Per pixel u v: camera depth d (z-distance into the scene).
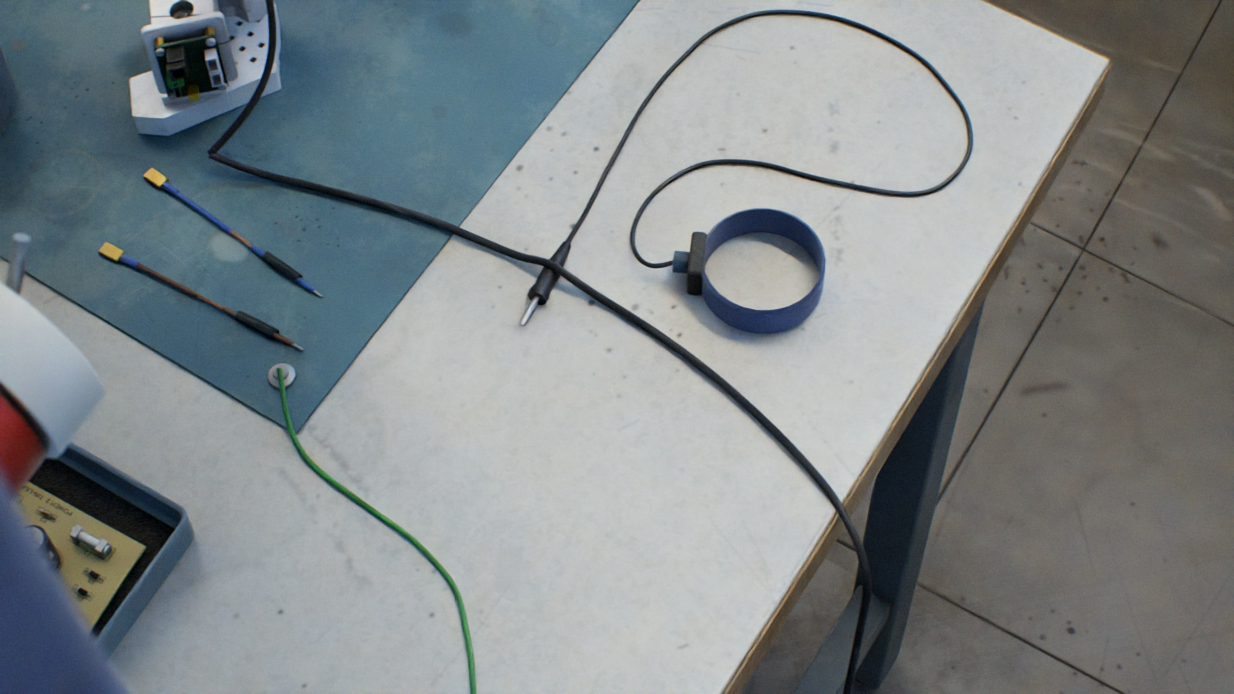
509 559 0.955
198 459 0.988
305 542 0.962
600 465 0.979
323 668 0.928
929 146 1.072
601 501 0.969
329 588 0.949
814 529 0.957
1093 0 2.142
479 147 1.079
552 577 0.949
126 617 0.929
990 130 1.077
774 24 1.120
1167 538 1.806
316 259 1.045
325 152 1.081
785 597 0.941
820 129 1.080
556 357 1.012
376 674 0.926
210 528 0.968
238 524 0.968
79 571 0.948
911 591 1.614
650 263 1.027
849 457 0.977
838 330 1.014
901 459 1.403
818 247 1.021
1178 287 1.947
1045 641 1.759
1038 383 1.896
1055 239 1.980
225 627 0.940
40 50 1.128
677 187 1.063
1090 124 2.054
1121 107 2.065
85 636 0.171
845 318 1.018
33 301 1.040
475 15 1.127
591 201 1.057
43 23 1.139
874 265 1.034
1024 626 1.767
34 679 0.164
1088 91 1.089
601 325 1.020
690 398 0.997
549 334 1.019
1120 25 2.123
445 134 1.084
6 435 0.458
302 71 1.111
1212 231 1.980
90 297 1.038
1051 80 1.094
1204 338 1.915
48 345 0.462
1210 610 1.766
